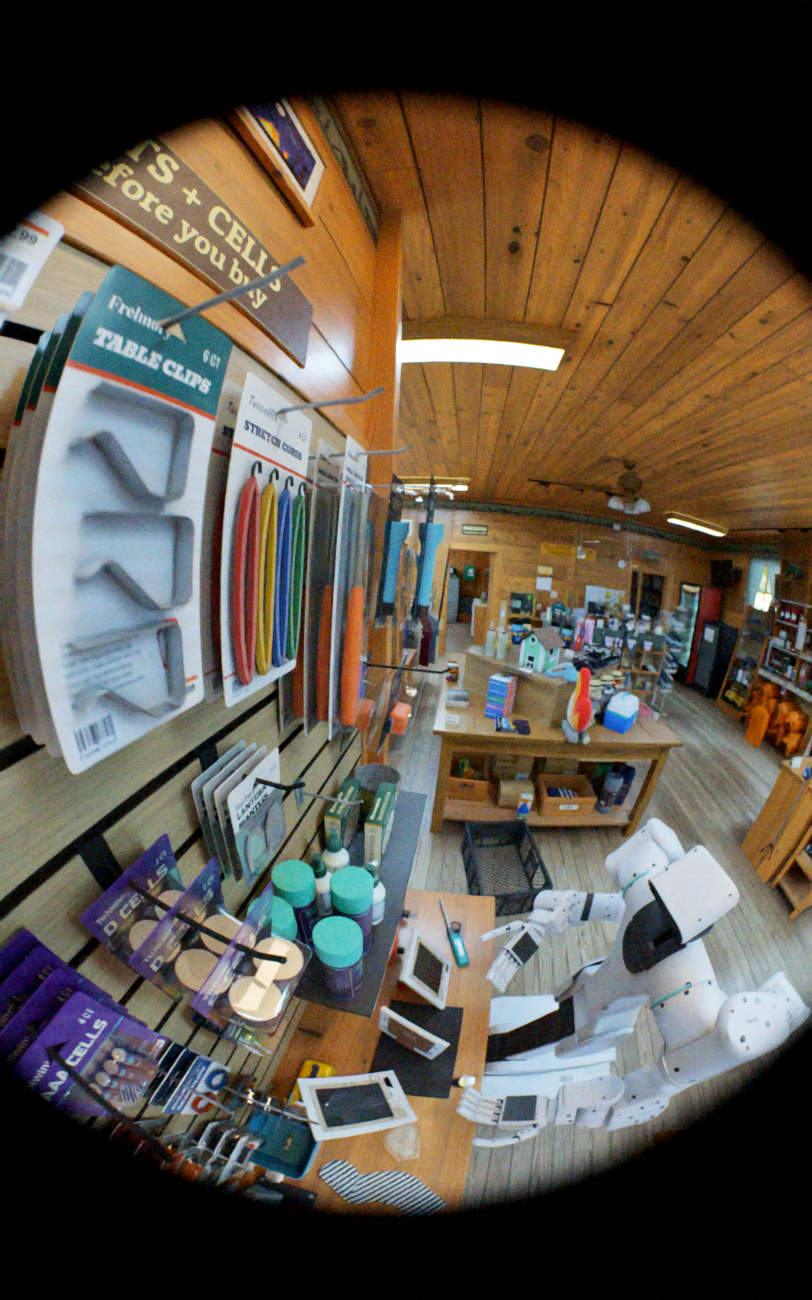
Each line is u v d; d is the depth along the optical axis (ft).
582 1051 0.911
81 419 0.224
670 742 5.390
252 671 0.774
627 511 9.109
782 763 3.890
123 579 0.351
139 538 0.384
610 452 8.041
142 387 0.289
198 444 0.442
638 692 13.020
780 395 1.745
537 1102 0.527
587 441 7.730
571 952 3.741
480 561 33.513
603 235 1.067
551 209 0.970
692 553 16.315
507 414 7.155
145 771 0.672
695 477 7.367
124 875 0.446
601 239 1.141
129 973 0.433
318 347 1.307
